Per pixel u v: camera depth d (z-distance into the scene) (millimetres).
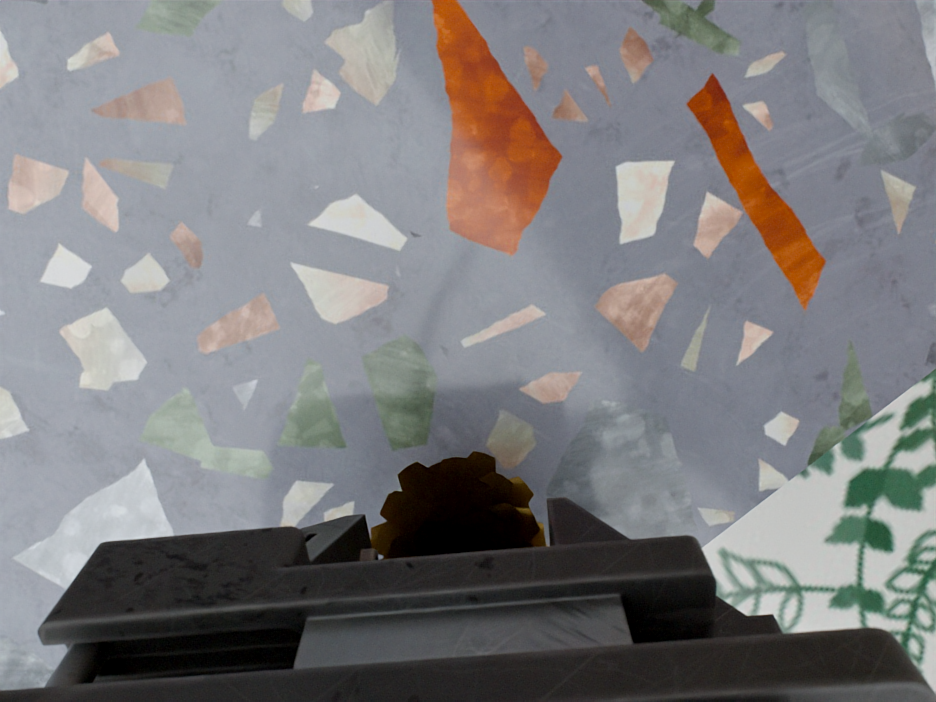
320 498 176
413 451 176
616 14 168
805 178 173
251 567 94
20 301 170
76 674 87
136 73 166
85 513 175
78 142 167
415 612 87
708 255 174
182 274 171
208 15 165
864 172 173
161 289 171
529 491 158
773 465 179
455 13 167
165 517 176
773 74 171
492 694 72
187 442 174
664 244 173
